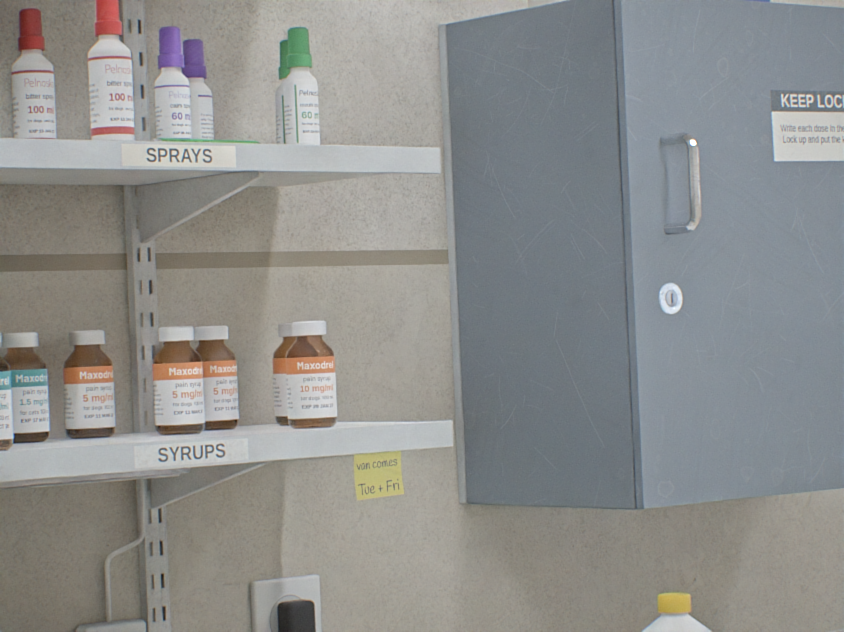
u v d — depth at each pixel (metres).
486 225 2.663
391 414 2.655
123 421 2.440
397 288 2.667
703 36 2.575
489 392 2.666
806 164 2.668
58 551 2.388
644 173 2.513
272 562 2.548
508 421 2.644
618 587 2.857
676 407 2.528
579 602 2.817
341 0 2.635
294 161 2.268
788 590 3.038
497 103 2.646
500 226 2.646
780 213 2.639
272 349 2.558
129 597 2.437
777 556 3.028
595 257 2.536
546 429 2.598
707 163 2.571
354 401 2.624
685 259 2.545
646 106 2.518
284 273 2.572
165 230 2.418
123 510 2.436
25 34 2.307
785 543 3.038
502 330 2.648
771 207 2.630
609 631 2.845
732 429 2.579
